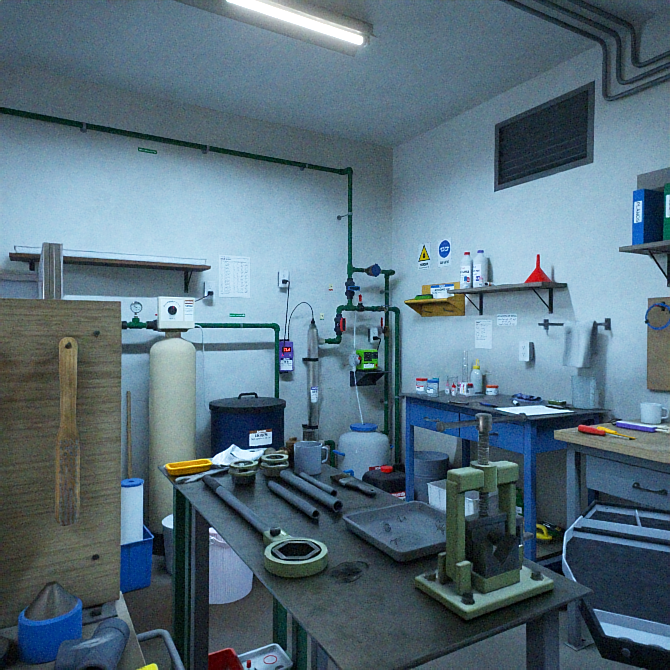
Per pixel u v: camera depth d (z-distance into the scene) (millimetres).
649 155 2472
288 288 3611
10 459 758
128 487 2589
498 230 3253
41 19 2499
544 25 2521
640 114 2510
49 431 781
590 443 2044
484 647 2146
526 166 3098
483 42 2663
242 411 3100
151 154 3283
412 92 3215
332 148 3925
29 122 2962
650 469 1885
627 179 2560
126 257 3037
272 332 3698
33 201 2972
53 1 2362
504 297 3212
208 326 3329
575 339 2694
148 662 2050
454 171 3590
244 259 3587
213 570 2459
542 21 2489
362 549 1005
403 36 2606
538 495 3006
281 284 3676
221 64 2887
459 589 803
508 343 3186
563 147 2894
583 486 2764
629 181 2552
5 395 754
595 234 2700
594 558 1292
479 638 789
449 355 3634
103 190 3149
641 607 1072
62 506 758
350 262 3809
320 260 3884
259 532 1087
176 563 1608
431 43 2670
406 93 3228
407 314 4038
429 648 700
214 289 3438
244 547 1014
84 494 805
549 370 2937
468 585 811
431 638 723
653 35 2464
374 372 3882
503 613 787
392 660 675
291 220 3763
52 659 692
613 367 2619
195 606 1362
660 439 2023
